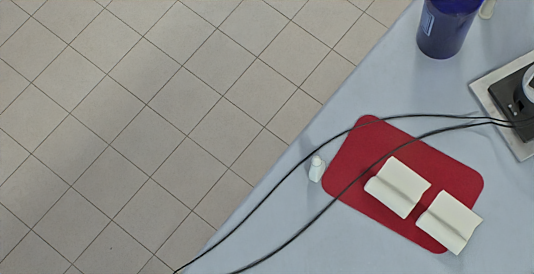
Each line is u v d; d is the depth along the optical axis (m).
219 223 2.140
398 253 1.209
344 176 1.246
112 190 2.175
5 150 2.217
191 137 2.221
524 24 1.331
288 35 2.319
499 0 1.346
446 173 1.245
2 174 2.195
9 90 2.276
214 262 1.209
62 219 2.150
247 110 2.245
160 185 2.177
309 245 1.215
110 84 2.277
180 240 2.127
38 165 2.201
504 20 1.334
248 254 1.212
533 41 1.320
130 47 2.314
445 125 1.275
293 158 1.261
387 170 1.247
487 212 1.227
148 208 2.157
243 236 1.221
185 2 2.359
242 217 1.231
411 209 1.220
